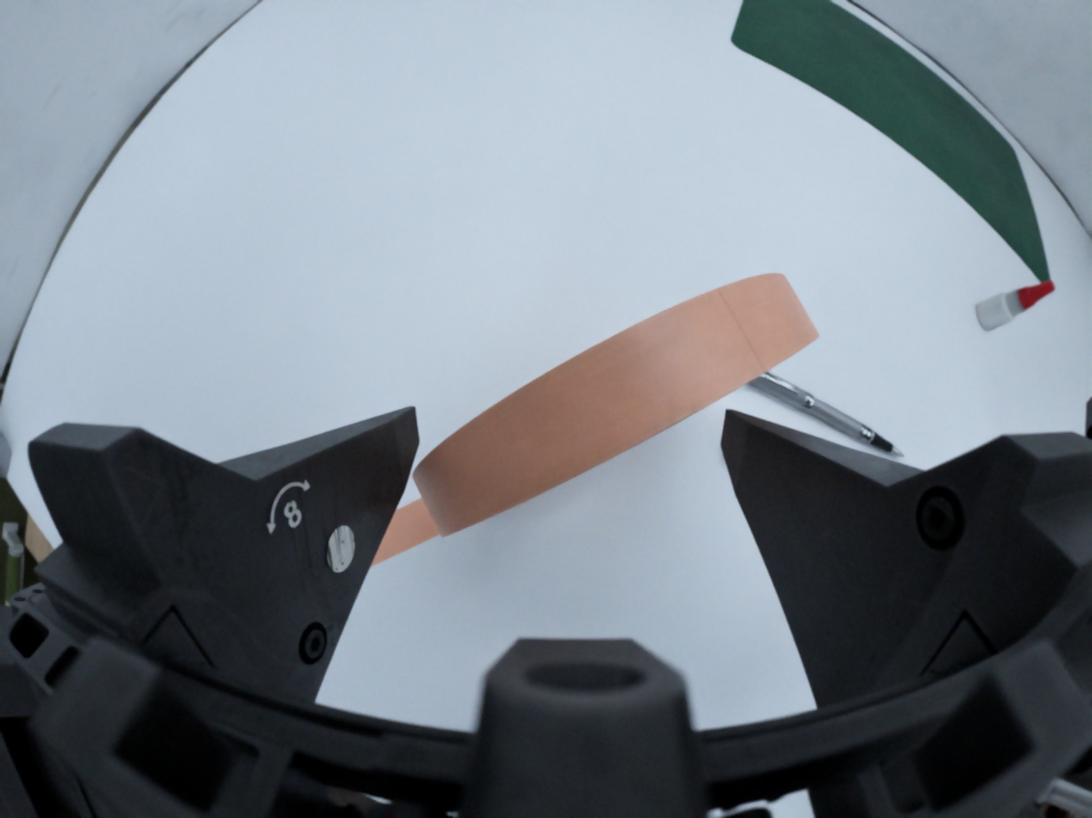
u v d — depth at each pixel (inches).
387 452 3.63
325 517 2.79
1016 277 10.25
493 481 3.42
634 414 3.03
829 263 9.26
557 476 3.16
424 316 8.37
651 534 7.92
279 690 2.14
